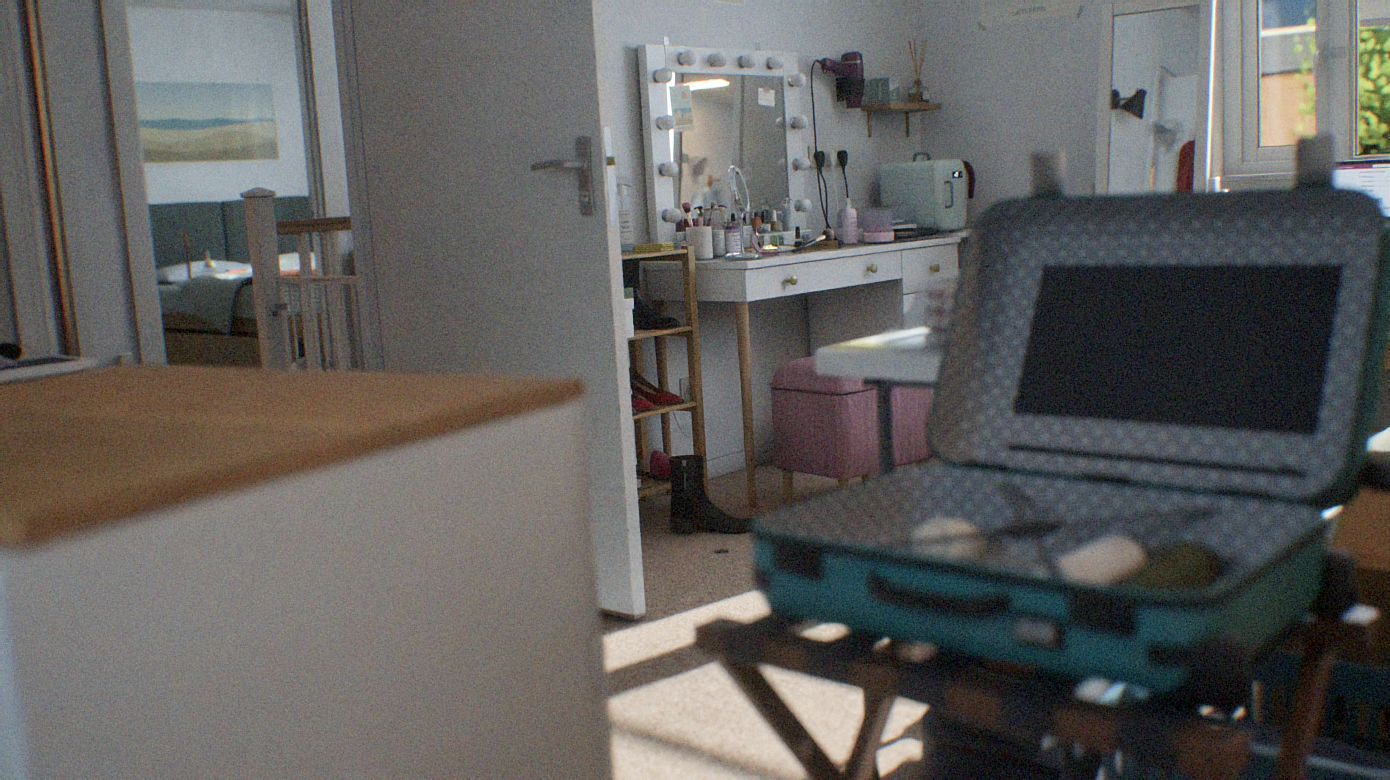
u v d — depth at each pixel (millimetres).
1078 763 1990
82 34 5276
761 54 4541
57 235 5290
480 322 3256
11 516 865
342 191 6198
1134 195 1628
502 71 3064
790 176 4696
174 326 8589
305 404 1295
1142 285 1689
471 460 1227
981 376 1789
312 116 6078
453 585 1212
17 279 2825
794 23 4749
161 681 954
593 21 2852
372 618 1129
